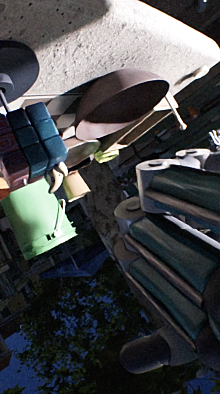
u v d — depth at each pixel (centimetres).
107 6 26.1
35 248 69.7
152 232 5.4
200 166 5.9
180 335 5.0
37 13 21.8
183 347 7.1
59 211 75.5
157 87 45.2
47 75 32.2
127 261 6.7
